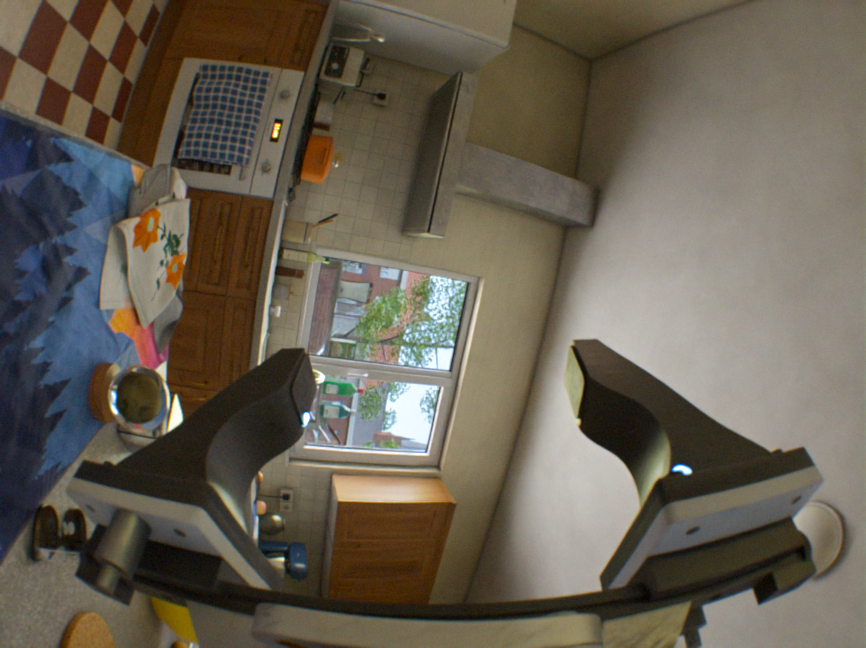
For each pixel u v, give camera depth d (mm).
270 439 116
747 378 1430
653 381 106
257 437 112
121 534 59
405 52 2065
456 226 2589
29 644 145
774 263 1344
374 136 2302
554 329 2844
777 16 1121
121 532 59
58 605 216
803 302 1201
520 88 2516
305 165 1766
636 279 2158
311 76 1579
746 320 1469
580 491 2320
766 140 1346
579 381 118
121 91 1295
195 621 61
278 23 1494
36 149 186
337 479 2602
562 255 2853
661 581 61
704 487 63
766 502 58
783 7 1068
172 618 491
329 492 2687
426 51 2017
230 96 1422
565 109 2650
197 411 104
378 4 1560
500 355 2881
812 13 922
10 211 174
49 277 249
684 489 64
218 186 1565
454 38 1815
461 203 2567
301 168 1846
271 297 2277
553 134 2662
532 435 2899
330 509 2620
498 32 1746
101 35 935
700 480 65
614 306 2308
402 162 2390
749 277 1468
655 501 66
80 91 969
